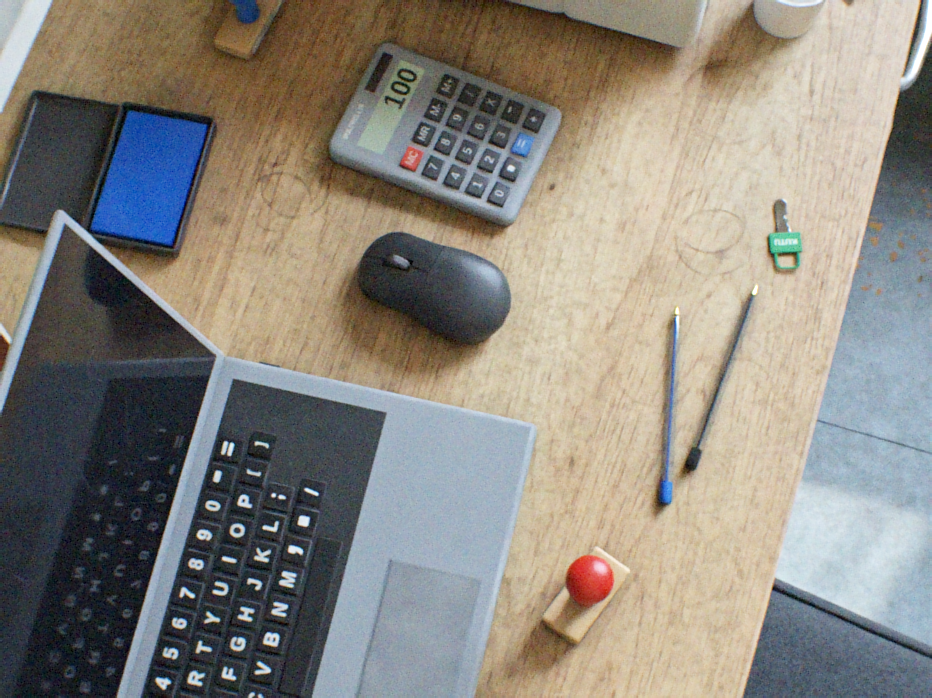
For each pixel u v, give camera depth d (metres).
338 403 1.214
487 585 1.171
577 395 1.231
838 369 2.017
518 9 1.334
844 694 1.436
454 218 1.277
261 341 1.247
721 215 1.276
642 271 1.262
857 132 1.297
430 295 1.219
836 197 1.280
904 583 1.933
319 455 1.202
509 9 1.334
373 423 1.209
